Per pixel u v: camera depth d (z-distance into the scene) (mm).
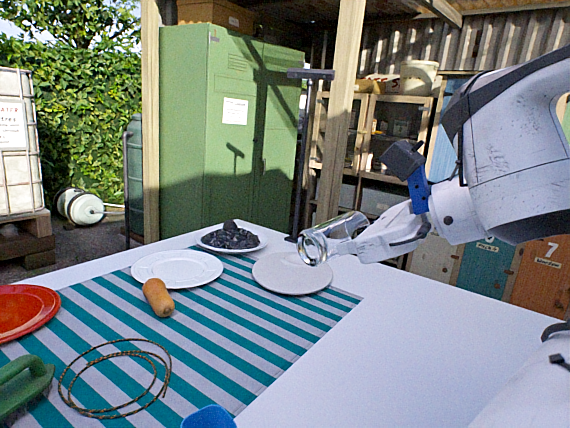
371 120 2511
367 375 742
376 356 804
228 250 1222
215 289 1031
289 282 1068
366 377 736
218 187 2205
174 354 753
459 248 2305
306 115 1331
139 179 2610
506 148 349
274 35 2952
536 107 345
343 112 1426
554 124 348
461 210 455
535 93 337
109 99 4270
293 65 2509
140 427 580
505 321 996
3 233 2992
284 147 2645
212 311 921
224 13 2035
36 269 2793
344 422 624
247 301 983
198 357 750
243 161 2329
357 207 2754
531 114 345
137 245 2789
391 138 2495
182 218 2288
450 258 2349
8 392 581
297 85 2597
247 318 904
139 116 2560
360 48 2947
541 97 341
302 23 3151
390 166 496
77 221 3635
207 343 797
